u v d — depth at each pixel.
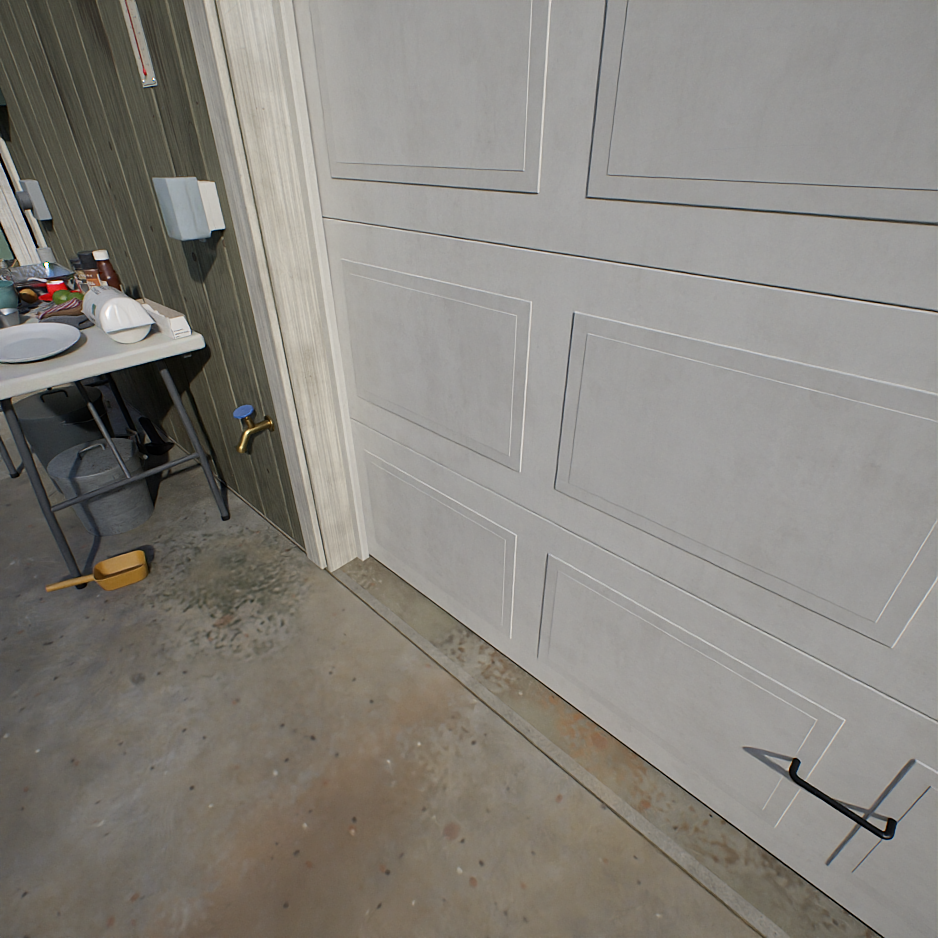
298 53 1.086
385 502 1.587
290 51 1.073
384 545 1.710
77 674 1.440
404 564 1.672
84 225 2.143
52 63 1.686
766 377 0.713
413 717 1.327
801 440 0.712
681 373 0.792
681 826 1.116
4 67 2.048
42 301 1.908
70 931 0.975
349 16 0.960
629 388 0.862
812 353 0.667
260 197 1.162
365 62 0.976
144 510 1.994
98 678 1.429
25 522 2.009
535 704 1.356
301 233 1.260
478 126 0.866
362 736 1.287
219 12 0.997
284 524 1.898
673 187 0.700
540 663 1.363
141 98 1.356
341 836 1.103
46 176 2.243
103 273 1.652
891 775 0.815
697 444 0.818
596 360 0.885
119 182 1.692
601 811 1.142
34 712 1.346
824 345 0.655
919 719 0.751
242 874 1.048
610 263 0.806
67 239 2.414
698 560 0.903
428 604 1.647
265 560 1.821
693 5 0.609
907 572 0.686
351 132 1.074
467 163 0.909
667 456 0.863
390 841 1.095
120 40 1.311
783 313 0.672
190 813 1.143
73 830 1.117
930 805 0.787
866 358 0.631
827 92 0.560
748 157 0.630
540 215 0.856
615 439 0.920
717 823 1.120
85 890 1.028
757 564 0.827
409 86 0.929
